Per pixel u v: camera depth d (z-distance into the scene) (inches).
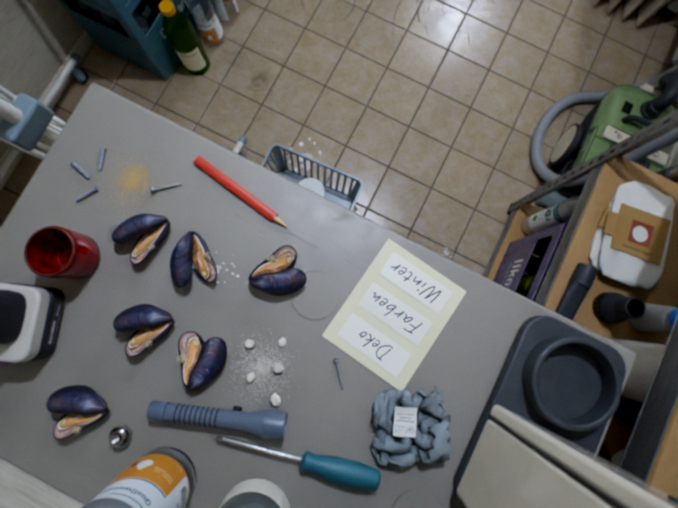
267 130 57.37
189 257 19.96
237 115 57.56
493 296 21.12
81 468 19.58
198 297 20.77
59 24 52.45
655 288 34.96
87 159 21.57
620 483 10.81
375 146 57.43
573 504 11.94
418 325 20.77
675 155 55.60
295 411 20.16
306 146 57.20
